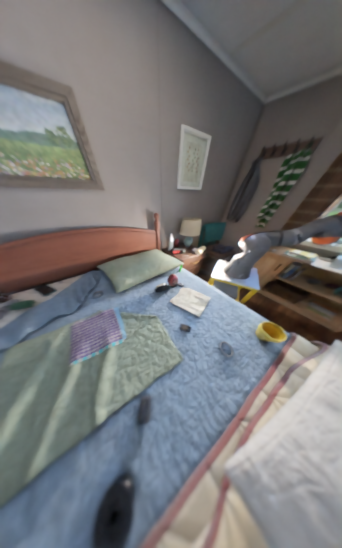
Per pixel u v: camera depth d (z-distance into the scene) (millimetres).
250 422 357
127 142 736
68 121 571
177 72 676
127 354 519
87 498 278
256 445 274
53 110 533
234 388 441
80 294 774
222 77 803
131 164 814
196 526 251
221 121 974
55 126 560
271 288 1482
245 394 429
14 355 506
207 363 503
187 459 321
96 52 510
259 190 1392
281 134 1097
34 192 650
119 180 831
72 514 264
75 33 464
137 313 701
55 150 601
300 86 922
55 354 510
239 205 1512
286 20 594
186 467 312
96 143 667
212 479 292
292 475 233
